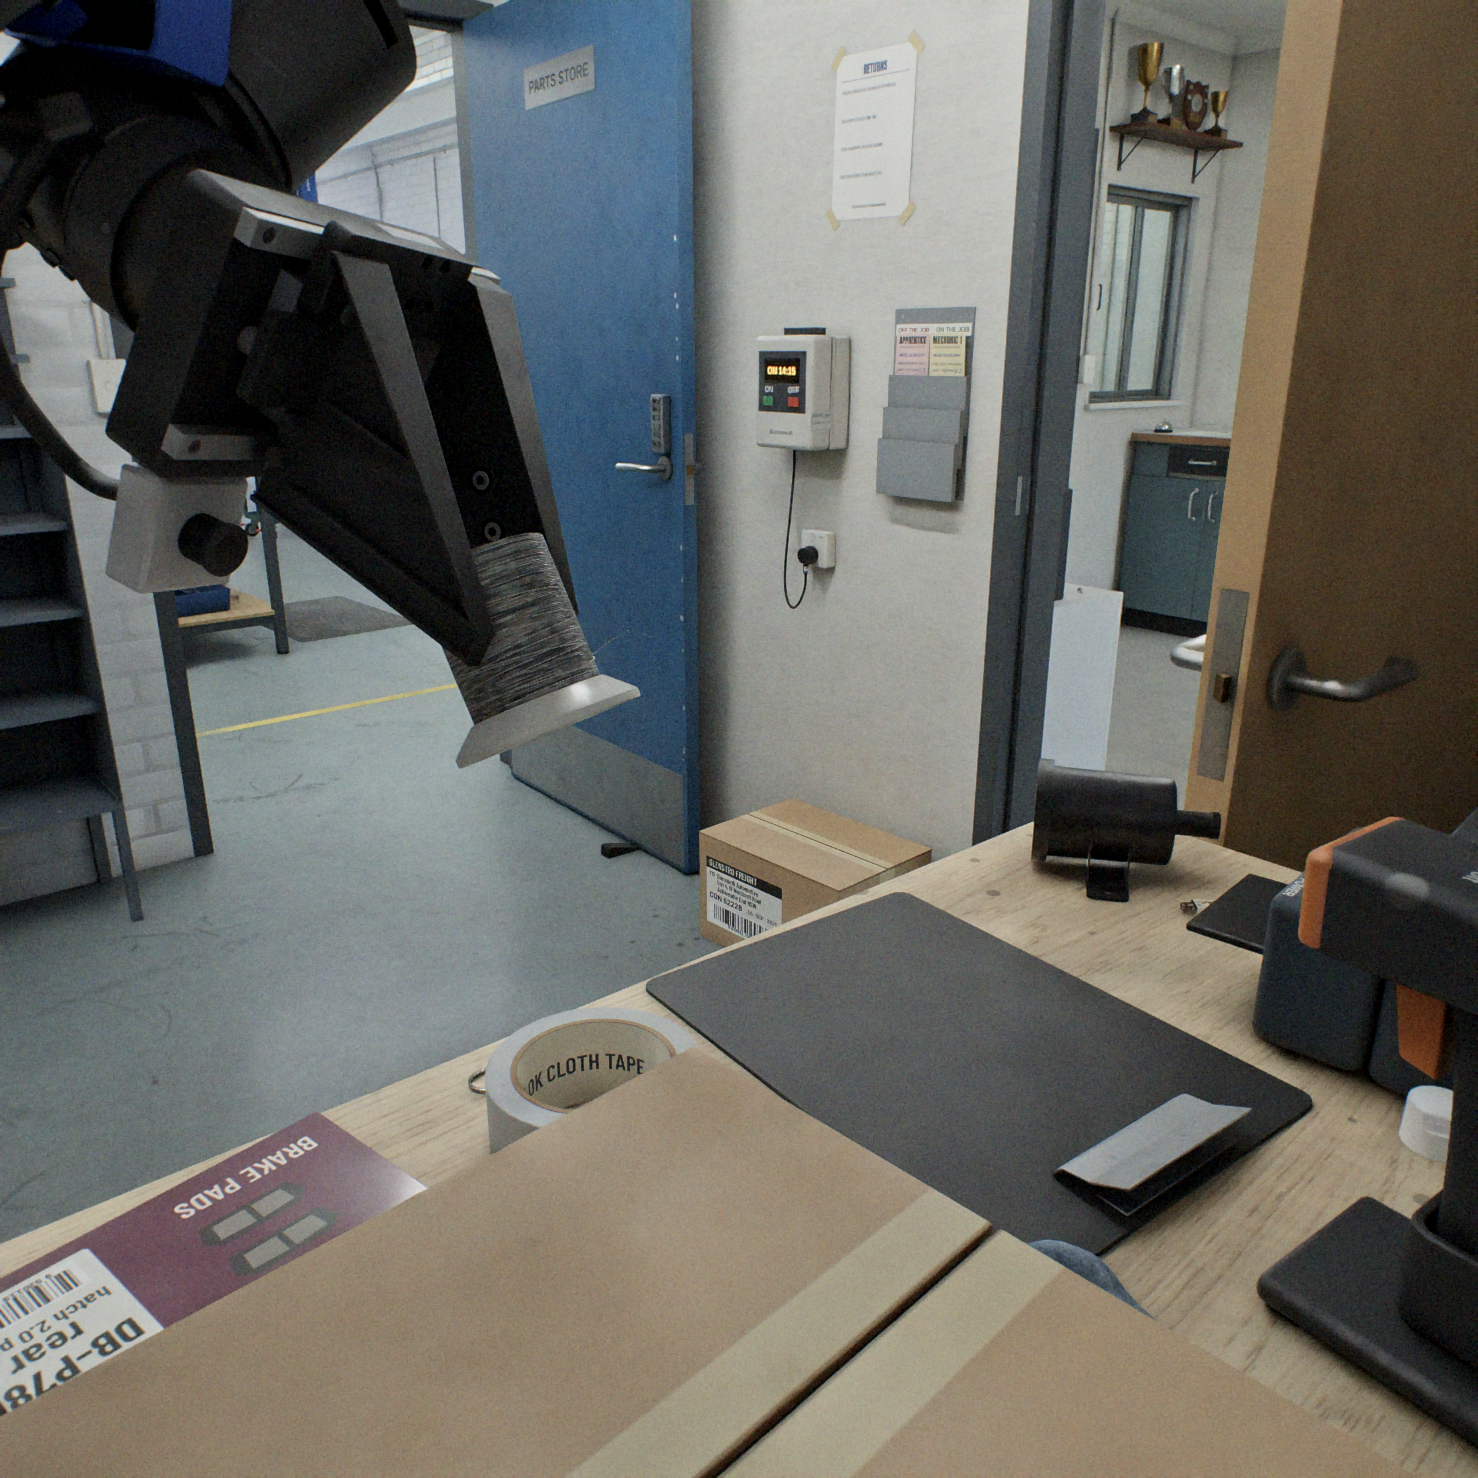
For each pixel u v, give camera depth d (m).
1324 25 0.811
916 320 2.313
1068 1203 0.552
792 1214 0.291
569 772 3.398
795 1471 0.225
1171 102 4.958
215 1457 0.227
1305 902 0.457
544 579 0.315
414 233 0.345
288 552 7.783
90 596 2.814
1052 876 0.901
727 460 2.832
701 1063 0.353
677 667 2.861
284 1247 0.439
